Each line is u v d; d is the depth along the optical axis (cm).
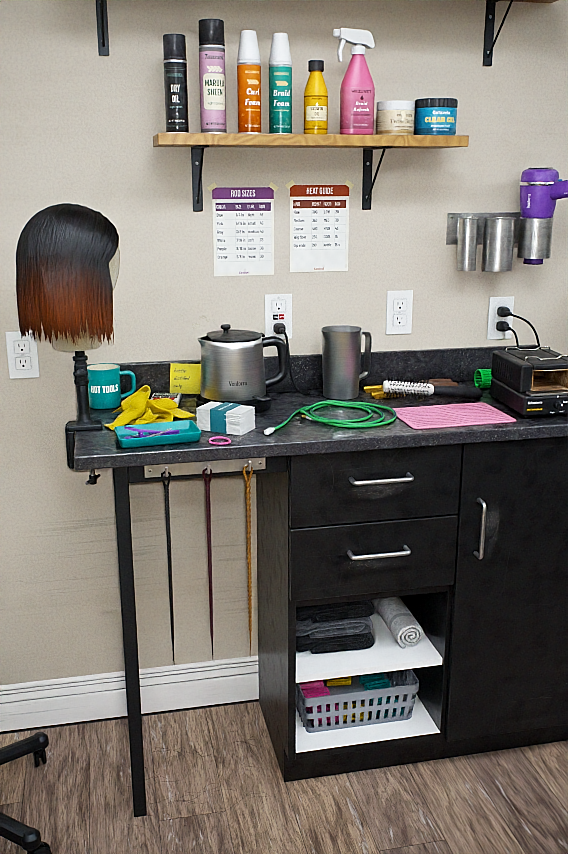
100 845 191.5
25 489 215.2
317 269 215.8
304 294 217.0
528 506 197.0
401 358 225.2
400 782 211.2
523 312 231.1
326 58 202.9
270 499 206.5
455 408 203.0
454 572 197.6
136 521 223.7
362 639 210.1
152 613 231.6
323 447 180.5
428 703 218.0
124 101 196.1
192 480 223.9
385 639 214.9
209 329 214.3
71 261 170.3
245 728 231.9
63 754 221.5
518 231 224.3
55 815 200.4
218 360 196.9
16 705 228.7
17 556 219.4
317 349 221.6
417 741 210.4
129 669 189.2
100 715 234.8
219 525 228.9
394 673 229.6
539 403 193.9
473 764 217.6
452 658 203.8
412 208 217.0
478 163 217.5
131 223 203.5
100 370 200.5
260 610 231.1
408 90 209.0
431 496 191.0
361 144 193.2
